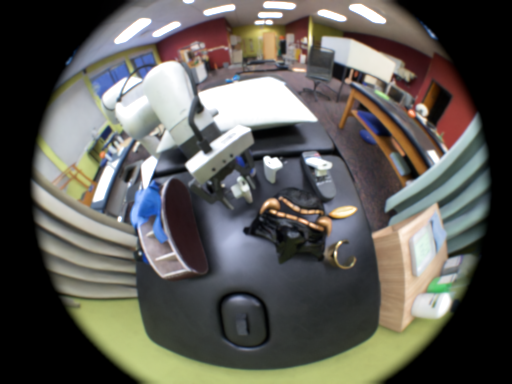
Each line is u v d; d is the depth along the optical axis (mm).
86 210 269
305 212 221
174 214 218
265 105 365
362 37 2251
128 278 419
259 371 100
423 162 456
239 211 318
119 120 121
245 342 152
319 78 1731
